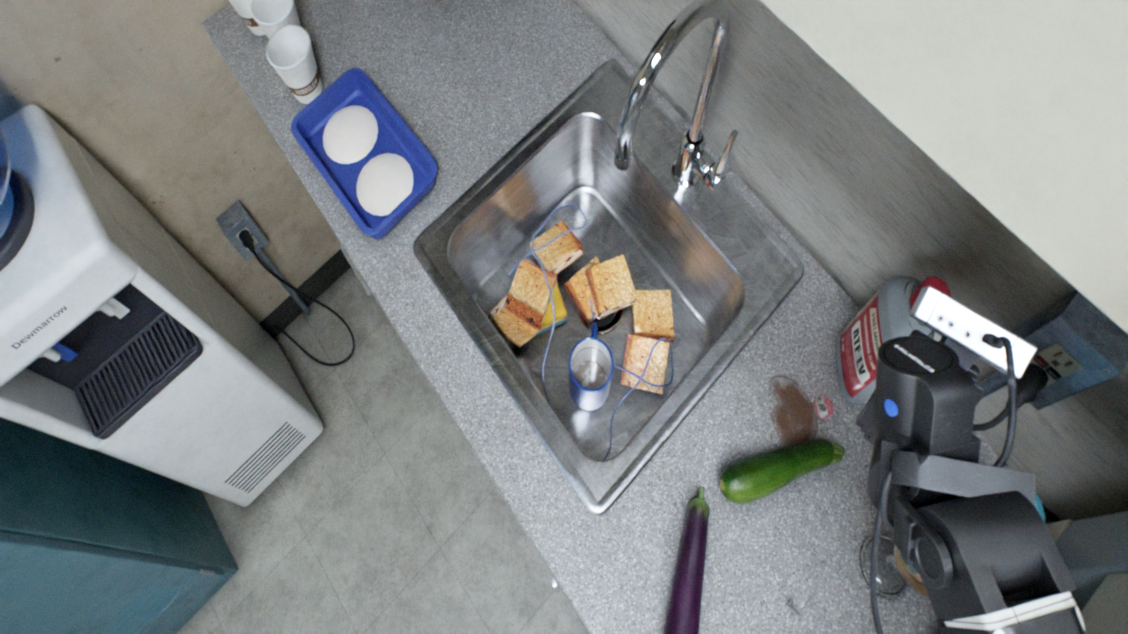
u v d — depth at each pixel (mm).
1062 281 692
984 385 831
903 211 820
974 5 320
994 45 322
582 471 890
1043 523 411
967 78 342
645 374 1084
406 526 1768
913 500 455
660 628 821
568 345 1139
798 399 916
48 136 1037
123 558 1276
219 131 1390
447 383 942
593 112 1096
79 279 967
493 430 916
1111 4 276
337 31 1181
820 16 399
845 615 819
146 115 1249
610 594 837
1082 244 339
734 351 940
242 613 1705
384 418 1875
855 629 813
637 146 1070
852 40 389
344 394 1904
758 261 991
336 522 1778
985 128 348
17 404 1033
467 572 1722
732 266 991
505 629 1671
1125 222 317
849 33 388
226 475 1598
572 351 1032
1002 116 337
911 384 448
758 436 901
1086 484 810
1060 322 663
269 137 1500
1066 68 302
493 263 1182
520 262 1136
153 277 1082
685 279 1128
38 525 1100
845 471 880
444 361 954
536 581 1709
